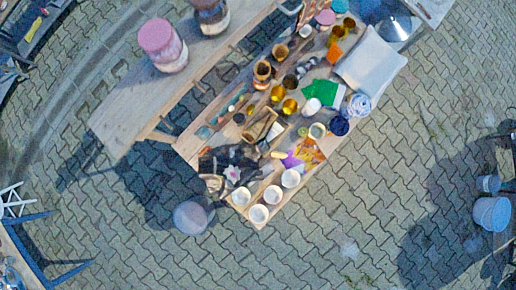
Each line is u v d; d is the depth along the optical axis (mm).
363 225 1984
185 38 594
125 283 1962
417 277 1963
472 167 2000
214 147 1265
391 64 1236
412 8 1240
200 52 593
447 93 2026
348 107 1112
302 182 1259
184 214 1601
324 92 1241
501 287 1943
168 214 1987
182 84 593
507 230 1966
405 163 2006
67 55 2042
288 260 1973
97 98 2025
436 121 2012
